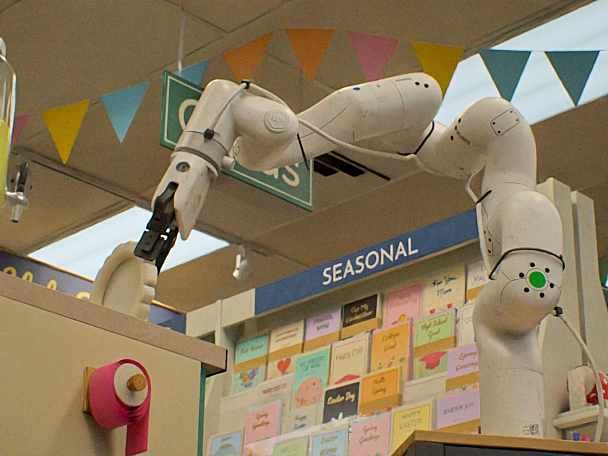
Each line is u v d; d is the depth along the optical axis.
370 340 4.070
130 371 1.923
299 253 6.895
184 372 2.072
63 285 6.581
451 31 5.156
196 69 5.027
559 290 2.209
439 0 4.983
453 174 2.459
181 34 5.188
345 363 4.091
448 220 3.995
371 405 3.907
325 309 4.312
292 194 4.966
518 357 2.218
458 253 4.138
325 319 4.272
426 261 4.213
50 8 5.046
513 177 2.347
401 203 6.402
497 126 2.350
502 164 2.354
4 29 5.168
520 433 2.170
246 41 5.227
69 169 6.110
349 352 4.097
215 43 5.224
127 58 5.336
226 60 5.014
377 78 4.860
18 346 1.880
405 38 5.200
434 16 5.071
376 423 3.839
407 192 6.304
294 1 4.980
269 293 4.409
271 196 6.334
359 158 6.006
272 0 4.990
